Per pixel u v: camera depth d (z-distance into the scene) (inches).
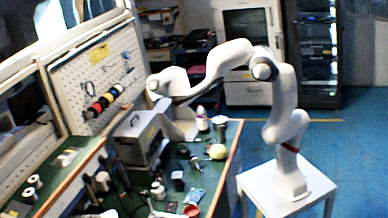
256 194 59.38
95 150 52.33
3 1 165.60
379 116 123.57
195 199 61.22
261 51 48.49
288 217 53.72
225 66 49.83
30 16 172.32
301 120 53.27
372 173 95.10
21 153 48.74
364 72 147.24
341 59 119.58
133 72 80.78
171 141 82.39
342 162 104.70
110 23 70.87
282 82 48.65
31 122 59.96
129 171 67.55
